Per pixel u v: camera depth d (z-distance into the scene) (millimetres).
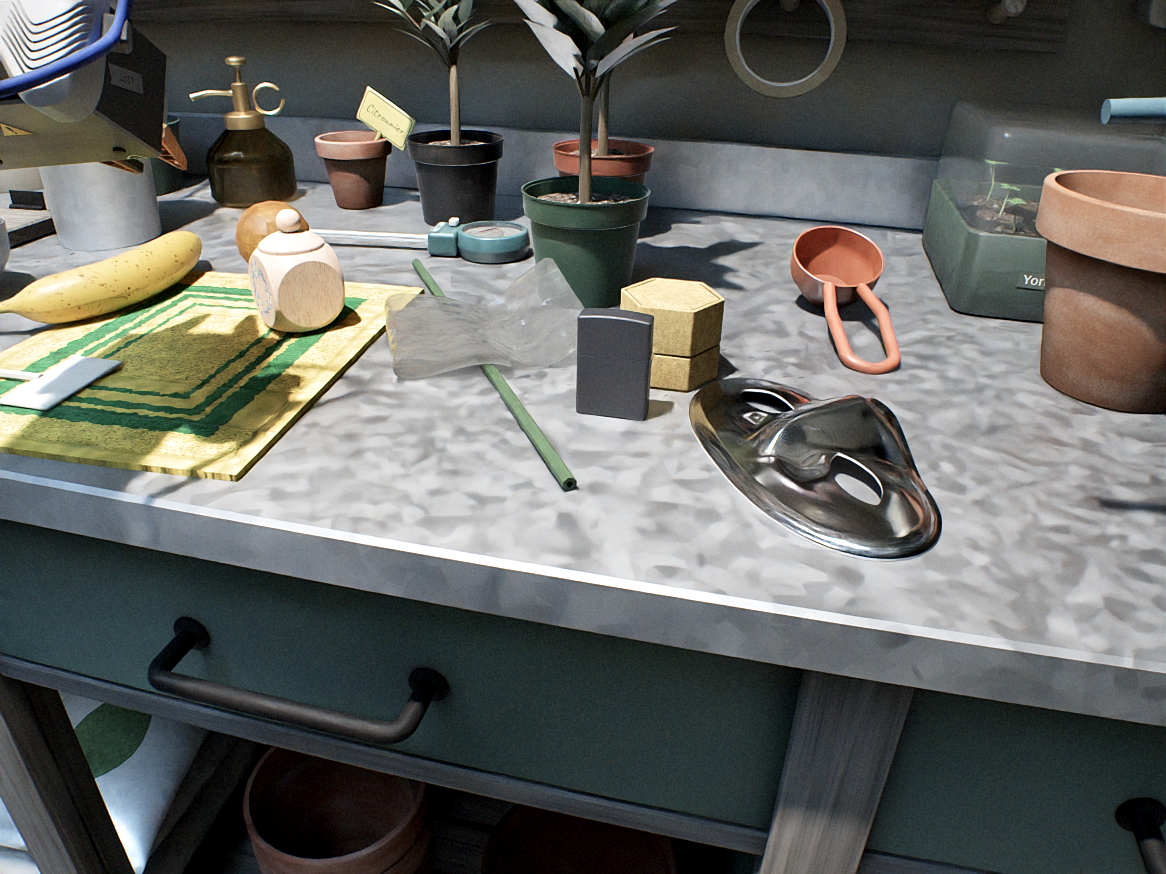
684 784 413
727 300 612
